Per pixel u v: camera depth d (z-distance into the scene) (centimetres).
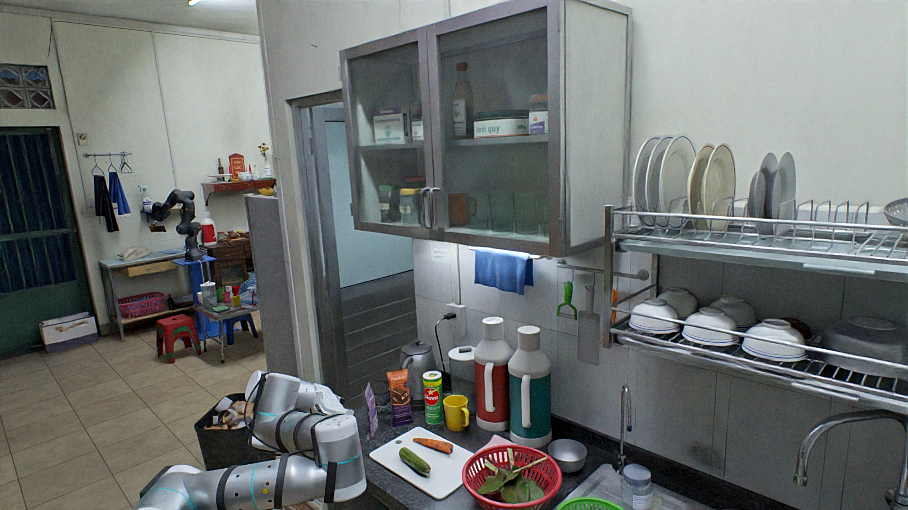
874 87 105.1
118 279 558.9
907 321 107.1
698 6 125.3
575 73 120.8
